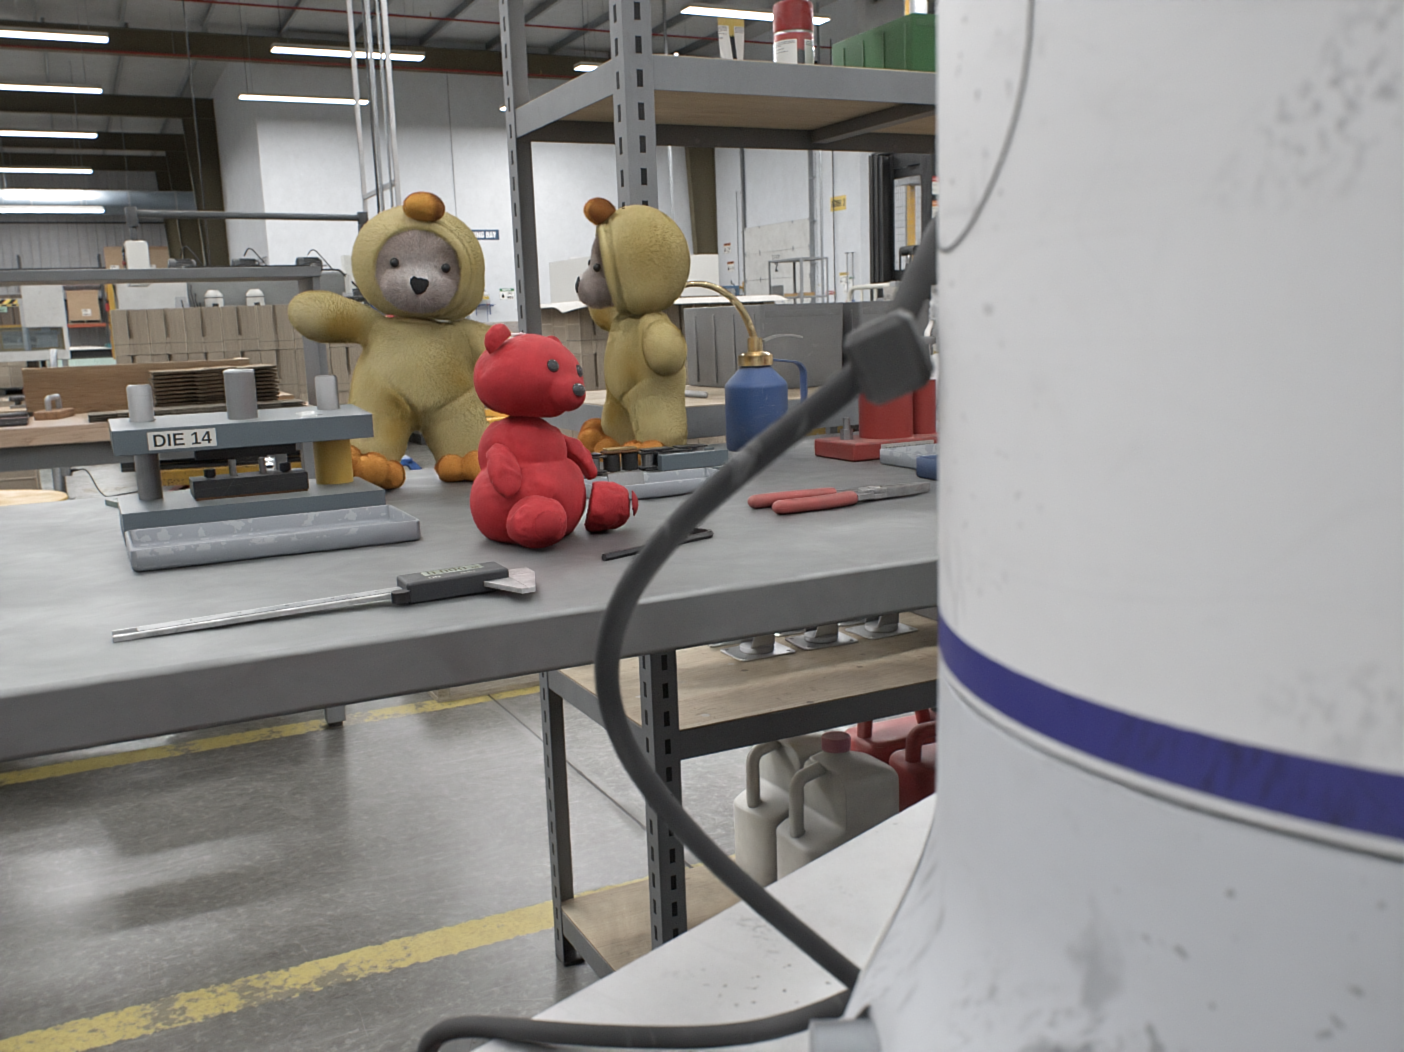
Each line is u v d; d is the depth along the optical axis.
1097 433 0.140
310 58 26.102
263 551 0.879
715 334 1.916
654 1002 0.294
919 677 1.819
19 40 23.731
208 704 0.612
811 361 1.853
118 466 10.339
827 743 1.976
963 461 0.169
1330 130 0.115
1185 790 0.135
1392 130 0.112
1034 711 0.155
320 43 26.150
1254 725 0.128
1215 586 0.129
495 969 2.058
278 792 2.885
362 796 2.841
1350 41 0.113
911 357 0.185
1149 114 0.129
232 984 2.041
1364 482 0.118
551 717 2.026
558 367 0.881
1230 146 0.122
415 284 1.183
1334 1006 0.127
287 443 1.016
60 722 0.583
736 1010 0.290
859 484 1.147
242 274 3.053
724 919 0.333
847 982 0.270
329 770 3.017
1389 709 0.119
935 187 9.407
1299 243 0.118
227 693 0.615
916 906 0.199
